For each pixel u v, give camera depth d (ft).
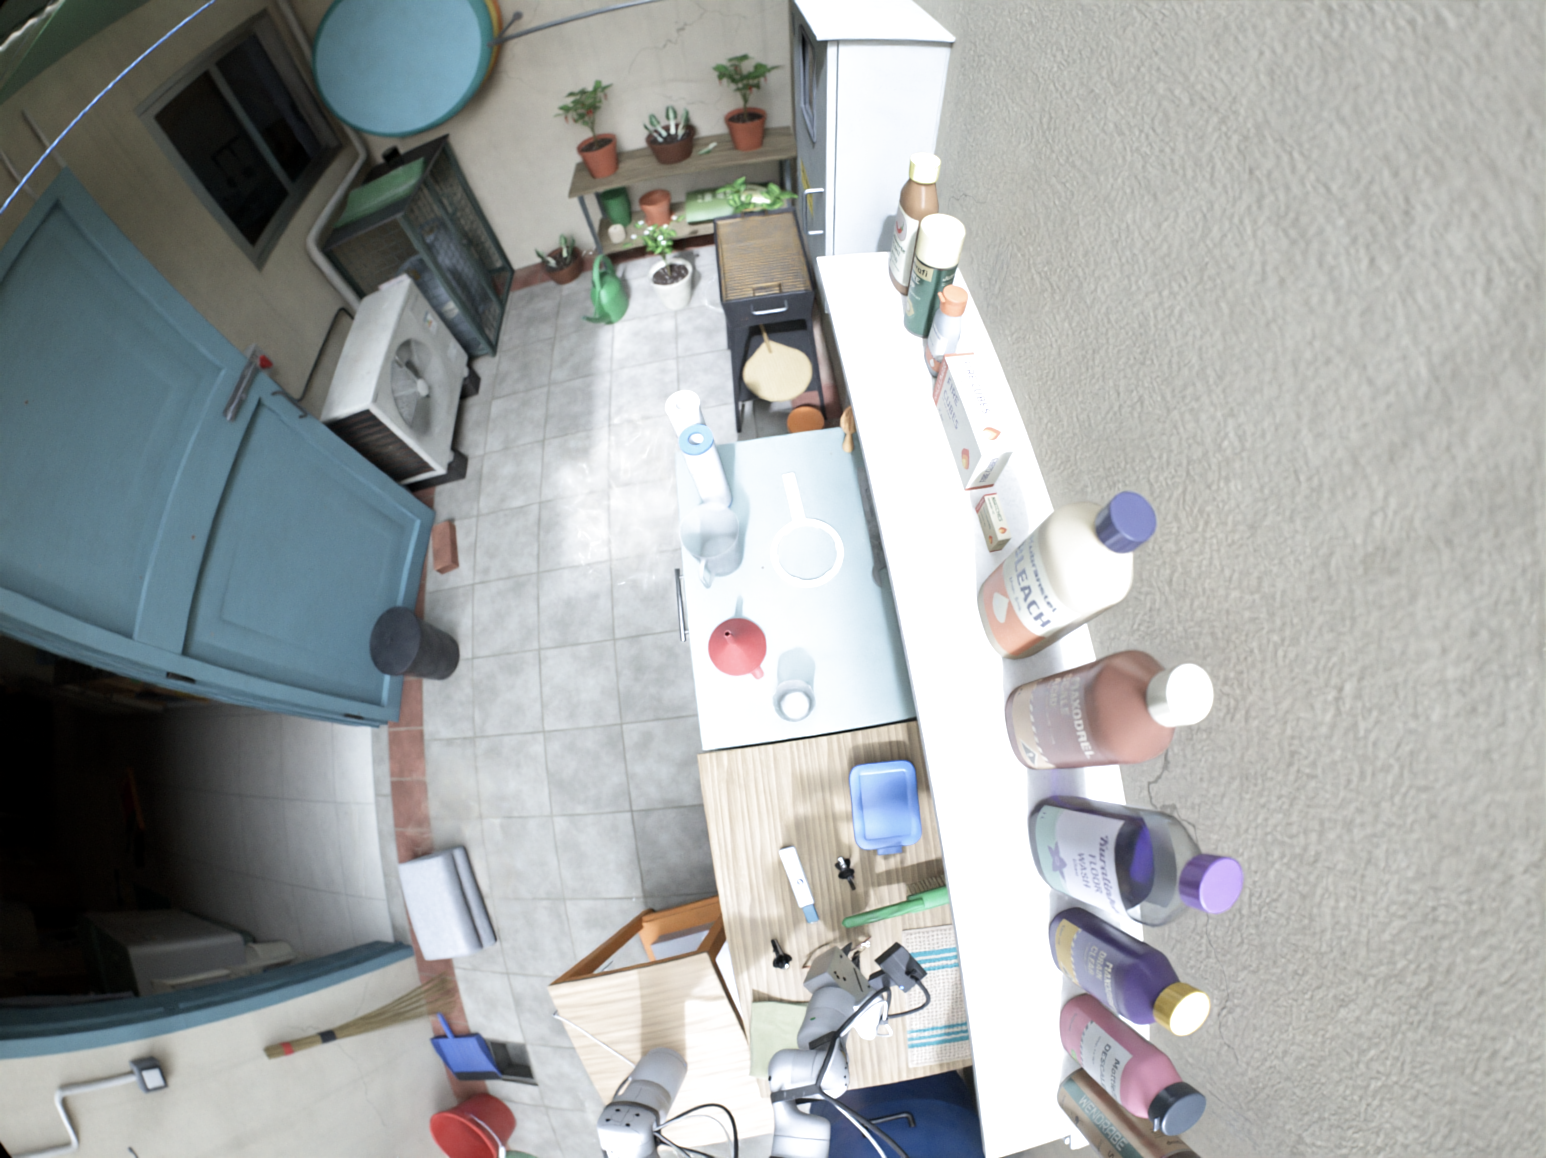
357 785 5.578
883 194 2.488
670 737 5.905
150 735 5.480
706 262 8.185
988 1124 1.261
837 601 3.667
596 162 6.154
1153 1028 1.326
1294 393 0.793
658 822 5.606
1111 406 1.467
